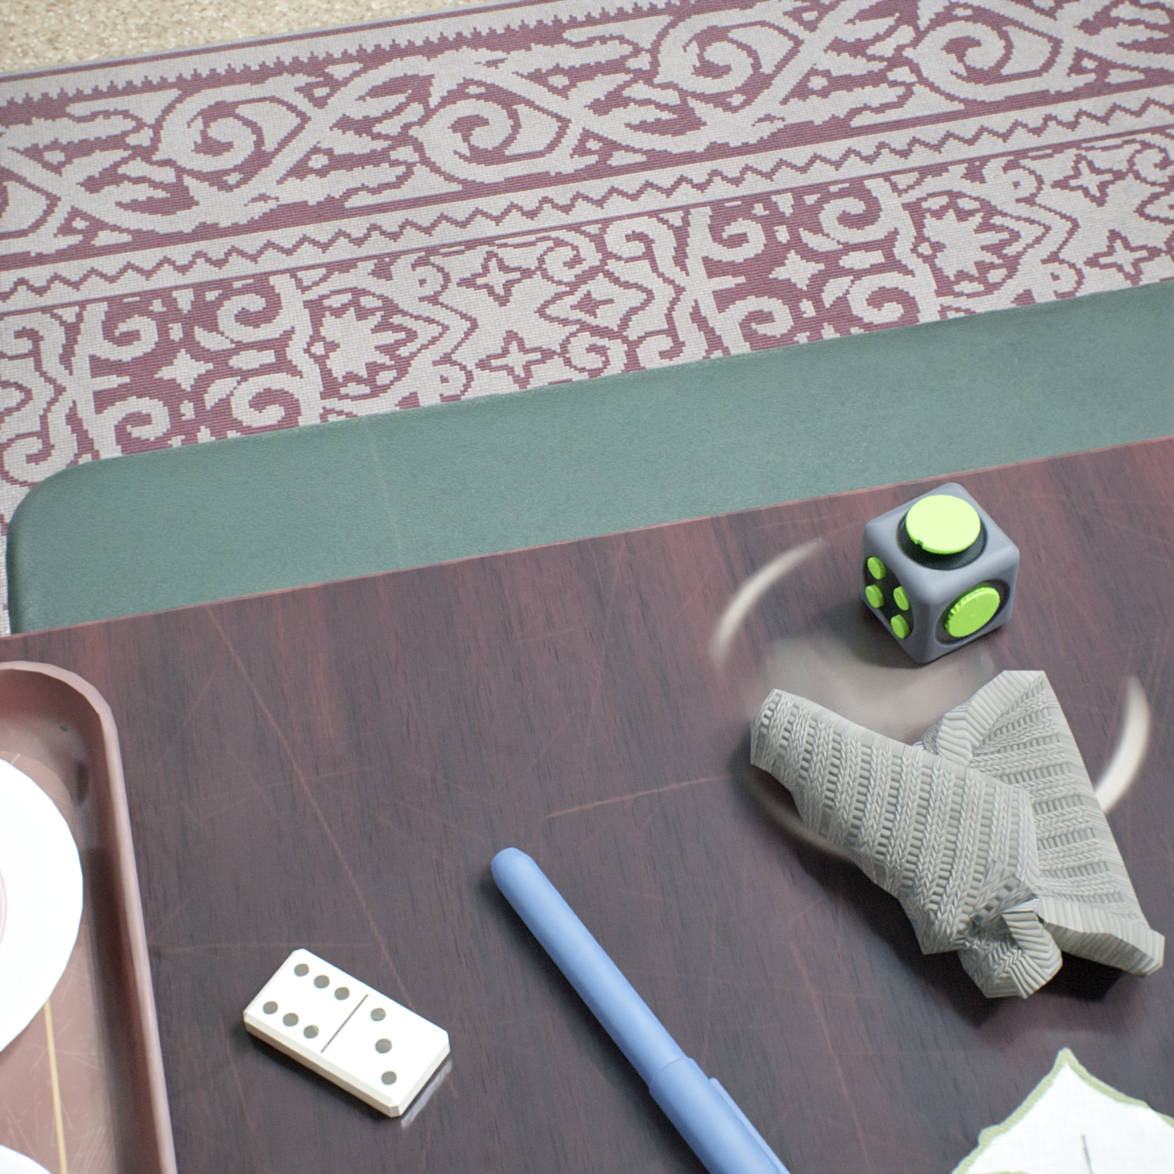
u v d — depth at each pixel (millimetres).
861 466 1031
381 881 715
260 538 1019
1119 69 1786
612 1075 678
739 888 711
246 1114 675
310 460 1046
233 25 1849
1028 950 671
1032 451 1032
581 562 780
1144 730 738
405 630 767
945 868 686
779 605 768
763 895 709
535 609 770
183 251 1709
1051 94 1773
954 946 681
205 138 1772
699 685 752
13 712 742
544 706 749
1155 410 1044
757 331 1652
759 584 773
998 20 1819
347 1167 665
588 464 1038
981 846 687
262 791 734
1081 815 705
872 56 1802
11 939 691
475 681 755
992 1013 686
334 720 748
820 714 715
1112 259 1680
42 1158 665
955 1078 675
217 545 1018
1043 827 704
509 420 1056
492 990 694
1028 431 1039
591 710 747
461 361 1644
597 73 1800
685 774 733
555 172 1744
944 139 1751
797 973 694
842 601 768
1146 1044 679
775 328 1653
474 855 719
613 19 1833
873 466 1031
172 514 1030
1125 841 716
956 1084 674
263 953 703
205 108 1790
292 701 753
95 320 1674
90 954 700
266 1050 686
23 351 1660
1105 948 673
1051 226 1699
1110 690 746
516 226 1714
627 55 1810
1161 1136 663
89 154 1766
